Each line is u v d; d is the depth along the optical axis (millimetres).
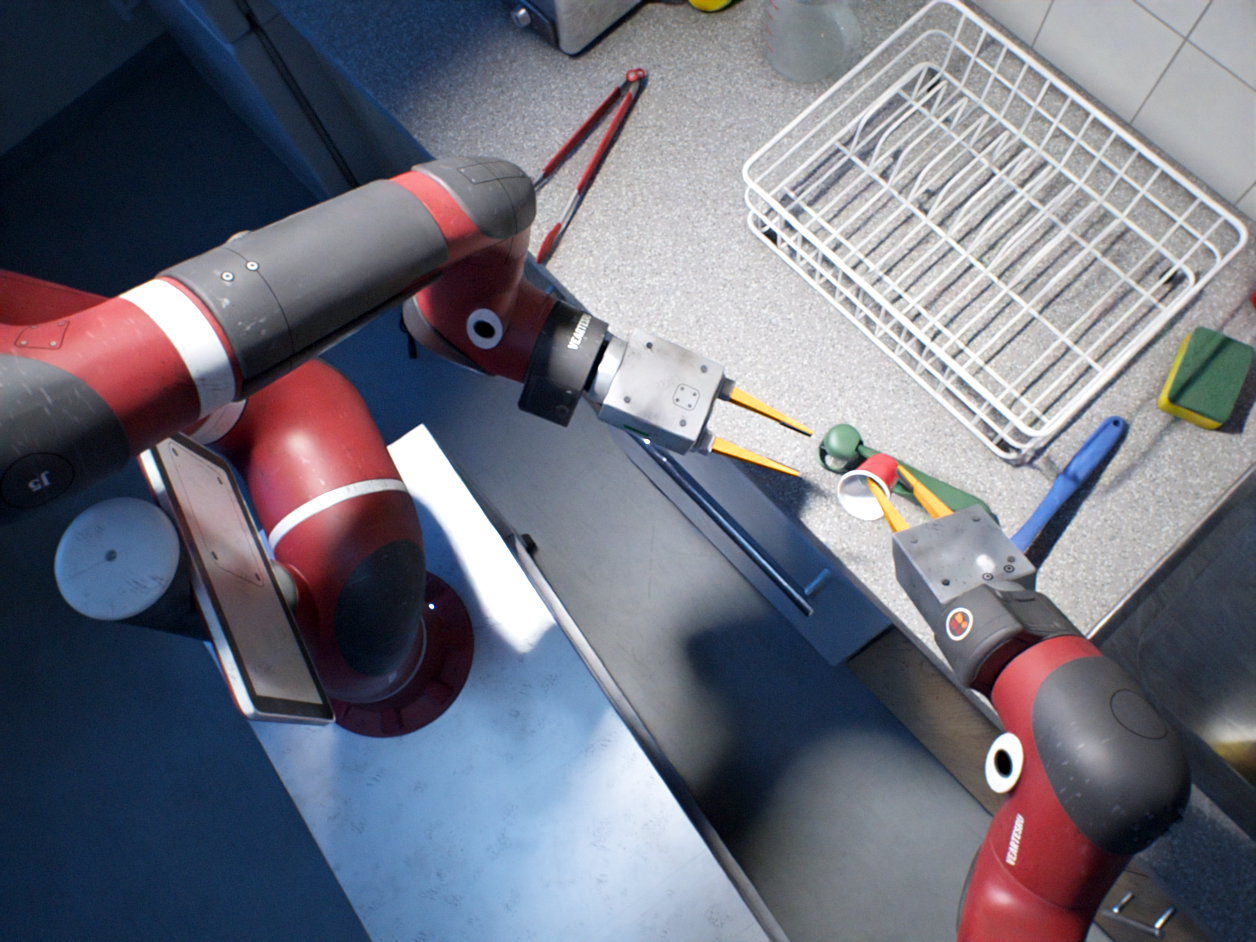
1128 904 1391
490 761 1219
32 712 2026
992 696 734
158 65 2414
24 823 1969
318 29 1322
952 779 1888
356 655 948
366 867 1196
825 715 1932
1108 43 1150
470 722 1233
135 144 2367
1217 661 1207
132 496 2135
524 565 1831
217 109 2379
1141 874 1229
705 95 1260
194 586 721
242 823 1945
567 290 1205
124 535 680
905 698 1591
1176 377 1095
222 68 1863
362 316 720
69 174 2357
